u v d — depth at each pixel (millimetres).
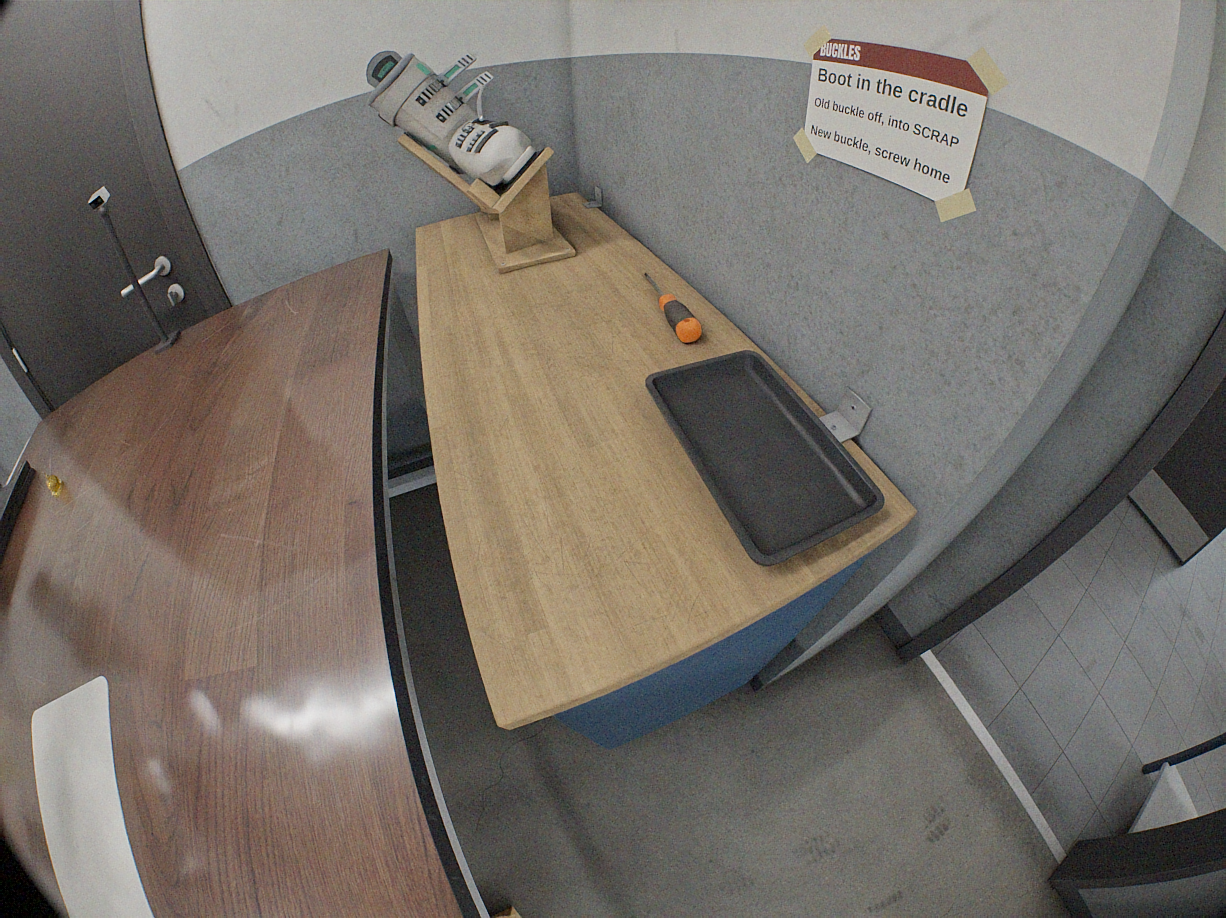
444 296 671
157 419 458
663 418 476
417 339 1160
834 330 452
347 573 327
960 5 177
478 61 752
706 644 323
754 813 799
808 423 448
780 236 478
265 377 522
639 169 737
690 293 665
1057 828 558
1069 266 201
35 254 322
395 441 1348
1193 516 987
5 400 368
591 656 302
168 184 526
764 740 933
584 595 337
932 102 243
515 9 696
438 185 913
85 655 185
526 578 345
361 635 290
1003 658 999
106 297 553
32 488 310
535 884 661
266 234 761
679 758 910
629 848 744
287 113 616
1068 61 134
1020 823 619
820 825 757
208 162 570
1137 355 382
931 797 755
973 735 853
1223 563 966
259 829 156
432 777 261
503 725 263
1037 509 610
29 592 186
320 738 225
